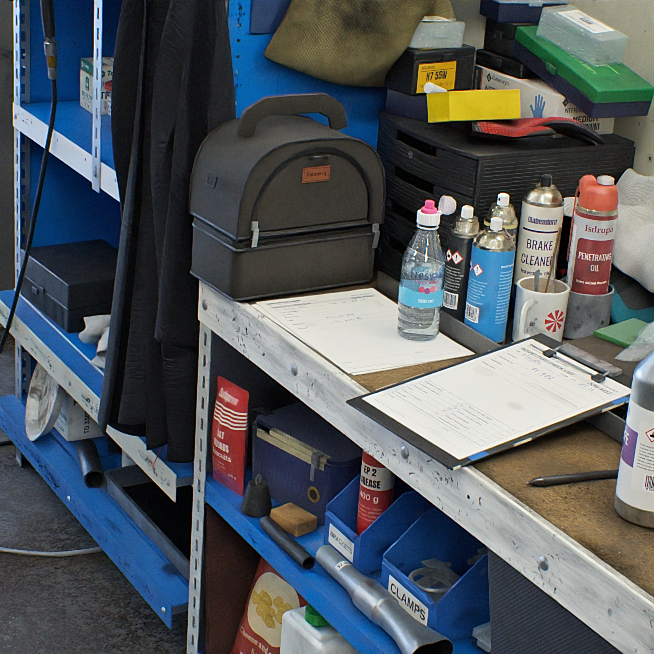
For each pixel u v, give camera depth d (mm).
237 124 2462
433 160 2427
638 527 1815
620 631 1698
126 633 3044
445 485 1967
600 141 2394
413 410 2058
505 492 1874
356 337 2312
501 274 2274
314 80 2593
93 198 3577
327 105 2469
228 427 2547
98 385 3082
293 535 2475
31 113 3327
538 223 2340
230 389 2548
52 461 3337
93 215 3592
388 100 2558
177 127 2489
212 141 2449
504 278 2279
